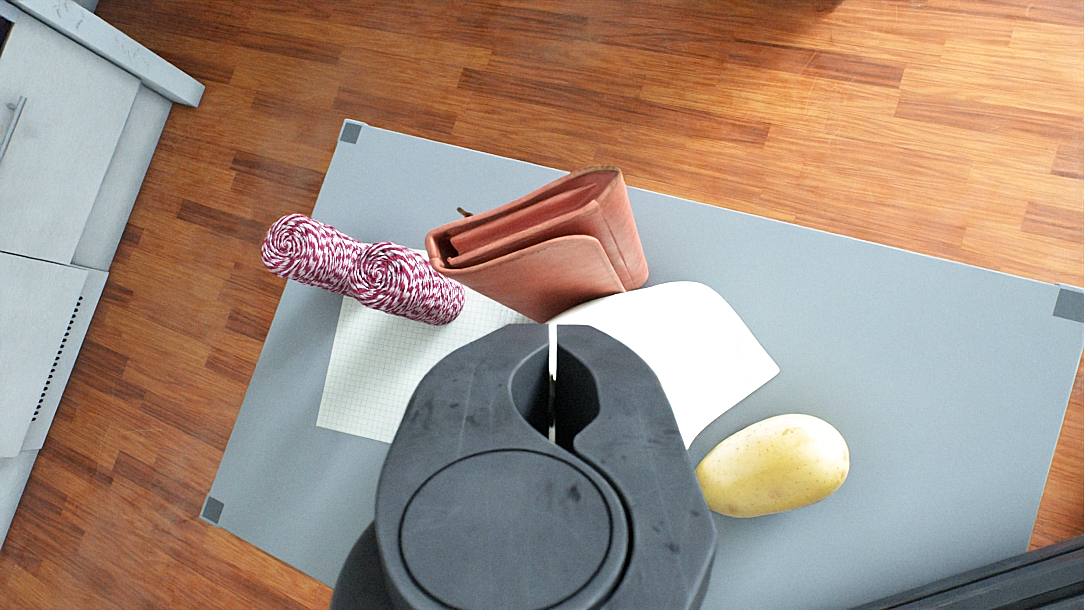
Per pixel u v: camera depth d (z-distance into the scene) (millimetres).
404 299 367
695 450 391
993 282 358
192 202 1705
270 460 482
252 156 1669
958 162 1162
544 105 1436
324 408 475
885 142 1205
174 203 1724
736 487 334
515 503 98
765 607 366
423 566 86
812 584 360
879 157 1204
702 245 411
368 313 477
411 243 476
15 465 1674
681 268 412
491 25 1513
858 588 353
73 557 1627
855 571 355
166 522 1558
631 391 131
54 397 1710
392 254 366
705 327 394
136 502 1596
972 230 1136
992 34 1180
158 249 1714
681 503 98
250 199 1647
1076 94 1123
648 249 421
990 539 339
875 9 1251
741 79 1309
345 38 1640
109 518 1613
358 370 472
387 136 499
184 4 1841
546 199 247
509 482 103
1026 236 1110
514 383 141
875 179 1199
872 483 360
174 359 1635
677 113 1338
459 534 92
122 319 1711
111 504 1618
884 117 1213
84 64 1482
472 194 468
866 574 353
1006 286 356
